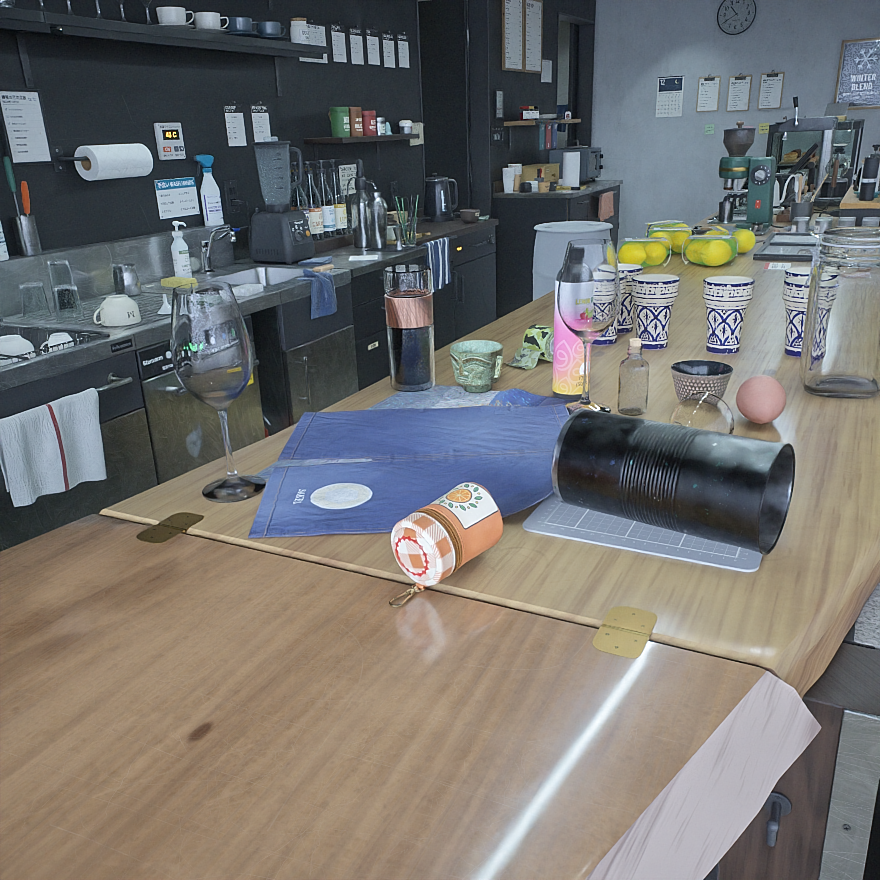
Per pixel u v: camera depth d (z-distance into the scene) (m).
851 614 0.717
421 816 0.486
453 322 4.199
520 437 1.051
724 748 0.543
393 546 0.716
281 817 0.489
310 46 3.286
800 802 0.675
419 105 4.513
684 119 6.812
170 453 2.351
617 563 0.752
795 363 1.332
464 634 0.656
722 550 0.764
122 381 2.095
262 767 0.527
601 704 0.572
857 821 0.654
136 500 0.921
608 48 6.891
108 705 0.591
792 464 0.772
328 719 0.567
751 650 0.624
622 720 0.556
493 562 0.762
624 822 0.477
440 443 1.042
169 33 2.654
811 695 0.644
